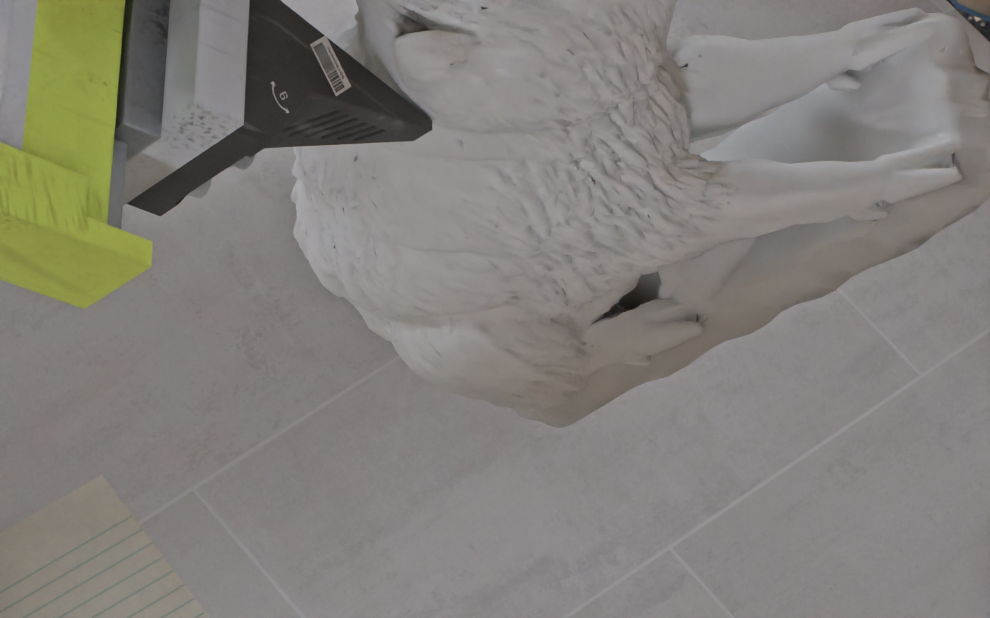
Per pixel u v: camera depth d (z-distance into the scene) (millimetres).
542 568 773
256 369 795
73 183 389
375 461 785
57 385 795
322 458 785
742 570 772
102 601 771
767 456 783
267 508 780
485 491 781
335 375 794
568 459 784
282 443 787
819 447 784
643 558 773
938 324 797
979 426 786
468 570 773
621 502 779
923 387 790
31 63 394
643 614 768
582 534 776
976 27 1788
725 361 794
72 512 781
